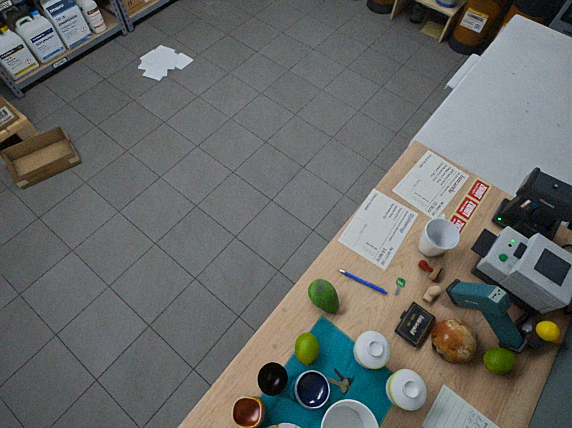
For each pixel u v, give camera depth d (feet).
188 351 5.556
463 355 2.704
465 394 2.721
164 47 8.858
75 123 7.644
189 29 9.236
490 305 2.661
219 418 2.599
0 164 7.094
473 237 3.355
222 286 6.058
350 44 9.142
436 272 3.110
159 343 5.598
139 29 9.177
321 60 8.822
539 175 3.007
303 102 8.133
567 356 2.759
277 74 8.541
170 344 5.597
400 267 3.192
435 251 3.035
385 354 2.590
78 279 6.042
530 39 5.039
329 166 7.309
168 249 6.347
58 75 8.308
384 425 2.609
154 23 9.308
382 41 9.237
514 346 2.753
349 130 7.780
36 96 7.978
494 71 4.700
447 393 2.719
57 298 5.881
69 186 6.900
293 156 7.401
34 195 6.783
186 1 9.795
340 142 7.617
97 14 8.271
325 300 2.815
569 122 4.308
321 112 8.004
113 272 6.117
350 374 2.761
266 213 6.749
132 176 7.051
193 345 5.599
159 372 5.402
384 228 3.370
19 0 6.882
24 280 6.006
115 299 5.901
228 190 6.964
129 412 5.143
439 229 3.198
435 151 3.830
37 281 6.006
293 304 3.007
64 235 6.414
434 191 3.584
